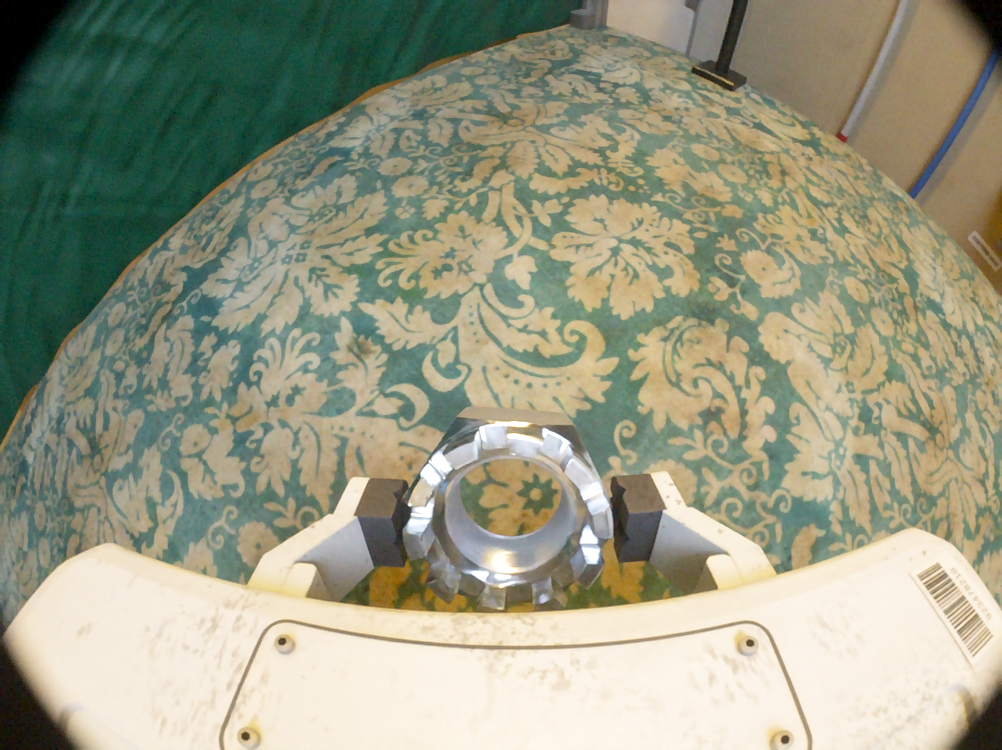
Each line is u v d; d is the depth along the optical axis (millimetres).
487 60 394
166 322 234
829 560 56
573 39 435
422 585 167
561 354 218
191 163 265
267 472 189
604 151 302
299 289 241
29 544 143
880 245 270
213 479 185
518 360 217
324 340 224
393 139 314
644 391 209
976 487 166
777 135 339
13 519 148
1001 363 214
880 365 214
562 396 208
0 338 152
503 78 368
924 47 380
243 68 242
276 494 184
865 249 265
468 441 80
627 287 238
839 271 251
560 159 295
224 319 233
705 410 203
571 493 91
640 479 98
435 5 333
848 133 709
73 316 229
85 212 197
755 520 176
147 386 211
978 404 196
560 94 349
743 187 289
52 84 99
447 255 250
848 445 191
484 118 326
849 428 195
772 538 171
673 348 220
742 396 206
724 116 346
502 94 349
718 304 234
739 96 377
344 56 309
